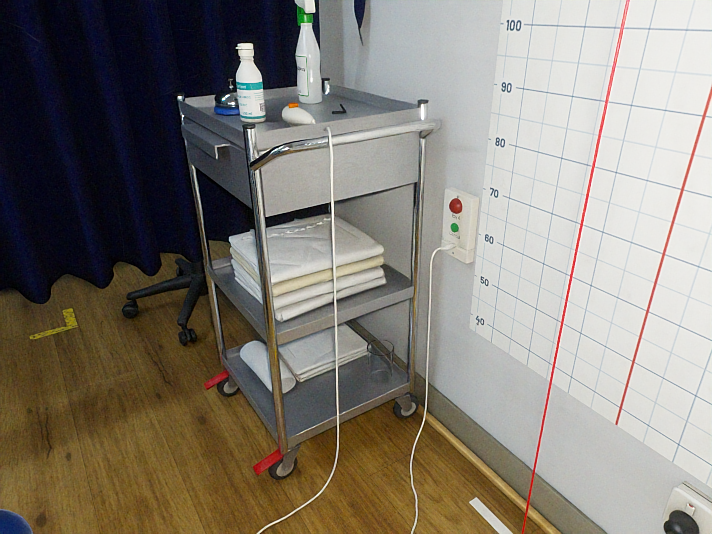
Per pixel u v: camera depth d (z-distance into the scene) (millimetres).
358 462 1342
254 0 1249
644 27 738
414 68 1165
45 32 1060
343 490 1268
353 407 1317
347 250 1231
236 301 1229
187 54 1273
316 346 1529
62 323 1937
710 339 773
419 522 1190
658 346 843
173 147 1244
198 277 1950
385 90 1273
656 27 725
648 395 882
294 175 973
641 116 771
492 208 1067
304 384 1435
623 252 850
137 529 1189
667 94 734
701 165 722
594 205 872
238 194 1019
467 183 1118
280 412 1179
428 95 1149
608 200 849
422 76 1150
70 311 2008
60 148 1116
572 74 845
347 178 1040
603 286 898
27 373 1685
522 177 982
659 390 863
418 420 1469
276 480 1297
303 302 1202
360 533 1168
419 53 1139
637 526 983
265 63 1302
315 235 1308
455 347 1307
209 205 1453
